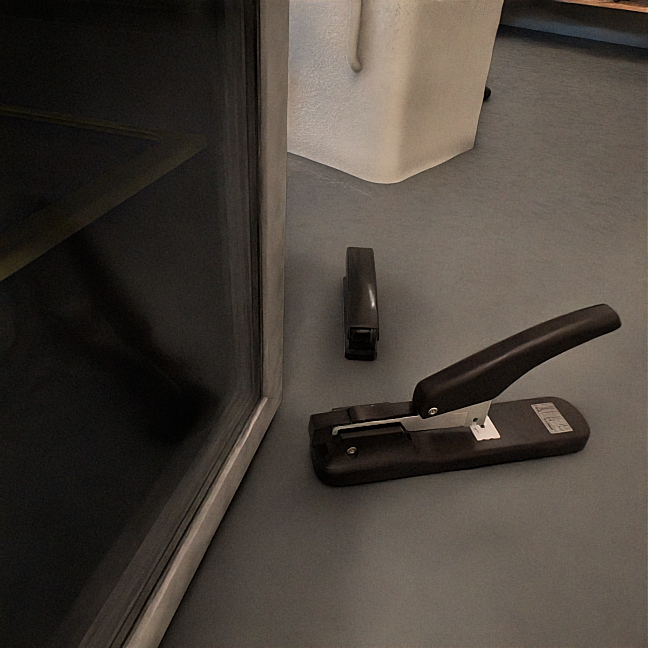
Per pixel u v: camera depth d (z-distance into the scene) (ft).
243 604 1.316
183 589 1.261
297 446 1.724
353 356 2.063
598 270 2.779
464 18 3.402
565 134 4.714
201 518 1.293
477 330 2.291
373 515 1.538
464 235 3.008
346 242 2.855
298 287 2.475
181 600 1.315
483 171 3.846
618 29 9.248
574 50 8.446
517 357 1.524
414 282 2.572
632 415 1.932
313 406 1.871
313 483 1.613
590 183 3.784
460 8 3.314
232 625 1.276
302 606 1.321
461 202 3.376
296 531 1.483
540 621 1.327
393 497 1.591
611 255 2.922
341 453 1.573
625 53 8.518
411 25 3.041
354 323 2.022
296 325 2.240
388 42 3.093
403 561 1.432
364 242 2.868
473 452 1.660
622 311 2.480
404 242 2.896
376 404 1.657
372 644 1.261
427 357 2.125
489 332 2.284
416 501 1.585
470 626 1.308
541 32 9.875
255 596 1.334
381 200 3.325
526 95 5.805
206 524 1.323
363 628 1.289
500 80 6.334
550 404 1.849
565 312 2.444
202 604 1.310
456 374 1.552
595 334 1.534
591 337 1.538
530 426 1.761
